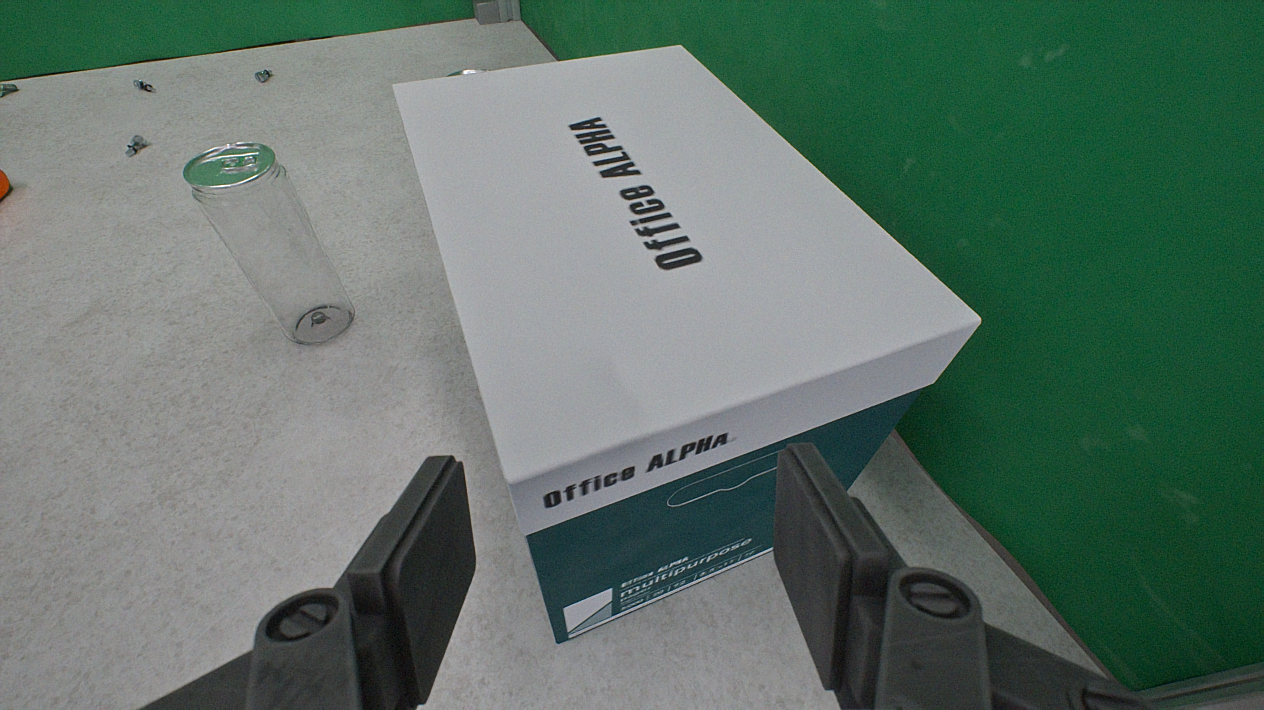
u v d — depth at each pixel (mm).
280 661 74
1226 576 292
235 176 405
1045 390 348
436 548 105
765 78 501
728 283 252
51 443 452
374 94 852
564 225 275
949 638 74
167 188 680
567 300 242
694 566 360
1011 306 353
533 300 241
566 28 882
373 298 571
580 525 239
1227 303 258
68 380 493
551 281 249
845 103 426
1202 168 249
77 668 352
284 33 958
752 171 313
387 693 87
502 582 394
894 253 270
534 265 255
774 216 286
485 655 364
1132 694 69
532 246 264
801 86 462
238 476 439
